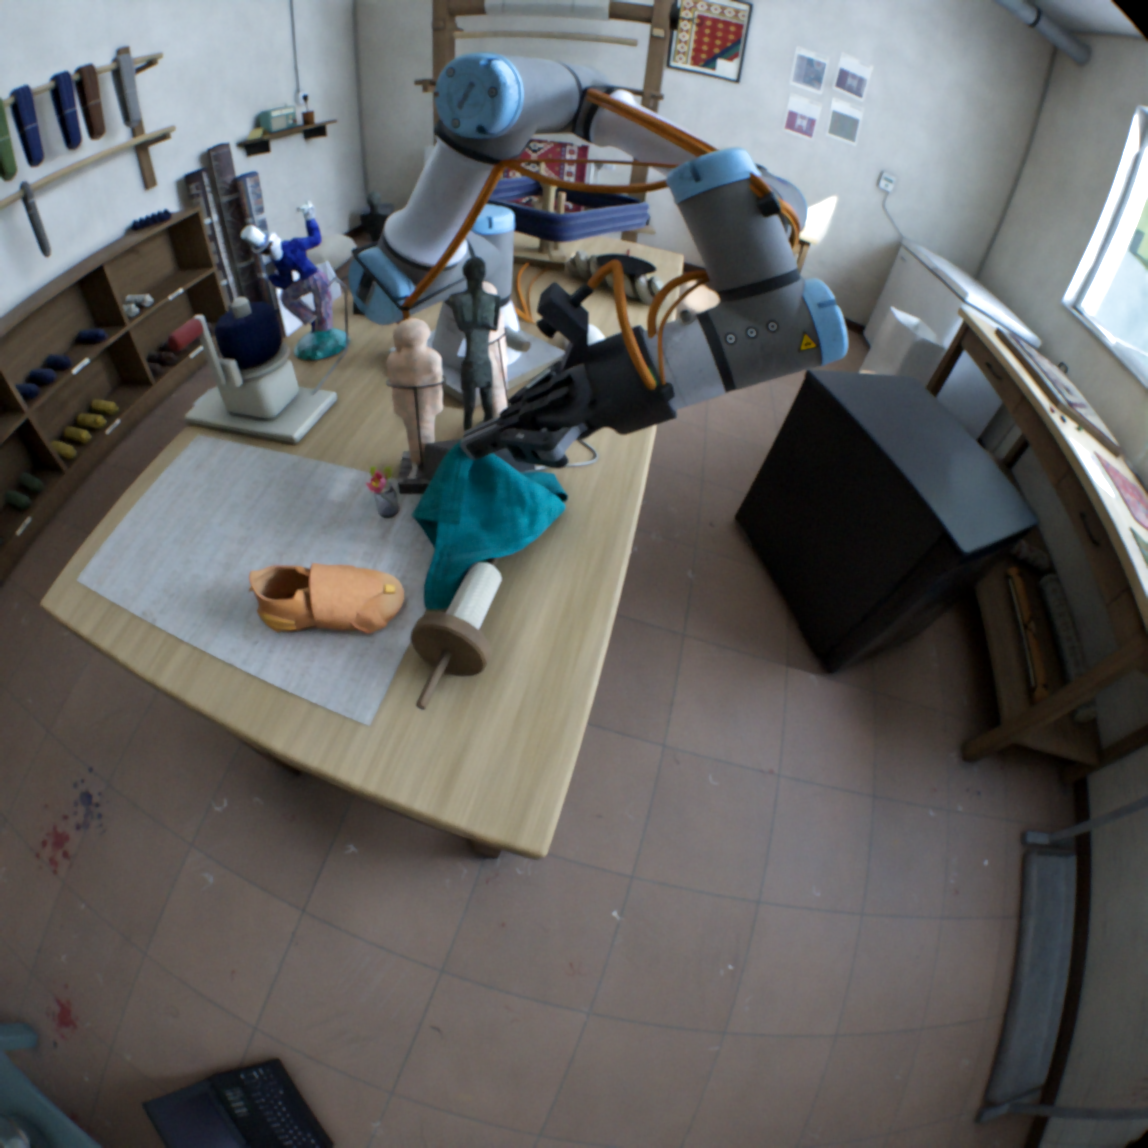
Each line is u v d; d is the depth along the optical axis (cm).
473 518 45.4
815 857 97.0
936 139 140.9
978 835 93.7
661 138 28.7
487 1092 68.0
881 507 95.4
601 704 120.8
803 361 27.5
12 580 133.1
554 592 45.5
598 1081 69.5
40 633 122.0
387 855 98.4
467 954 86.8
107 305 148.1
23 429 135.6
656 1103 65.2
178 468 54.0
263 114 173.6
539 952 87.4
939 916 82.4
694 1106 63.7
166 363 194.6
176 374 195.2
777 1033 72.3
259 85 164.8
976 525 79.2
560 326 30.3
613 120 29.4
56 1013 59.4
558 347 70.6
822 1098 59.1
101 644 40.0
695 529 154.6
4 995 56.1
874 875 92.4
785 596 137.8
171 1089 56.8
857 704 120.4
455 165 32.0
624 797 107.6
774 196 20.9
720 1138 57.3
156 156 140.6
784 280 24.6
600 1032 76.5
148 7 75.2
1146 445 73.9
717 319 28.3
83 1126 40.4
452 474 41.8
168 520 49.1
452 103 25.9
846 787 106.8
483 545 44.5
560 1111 65.2
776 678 125.3
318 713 38.1
